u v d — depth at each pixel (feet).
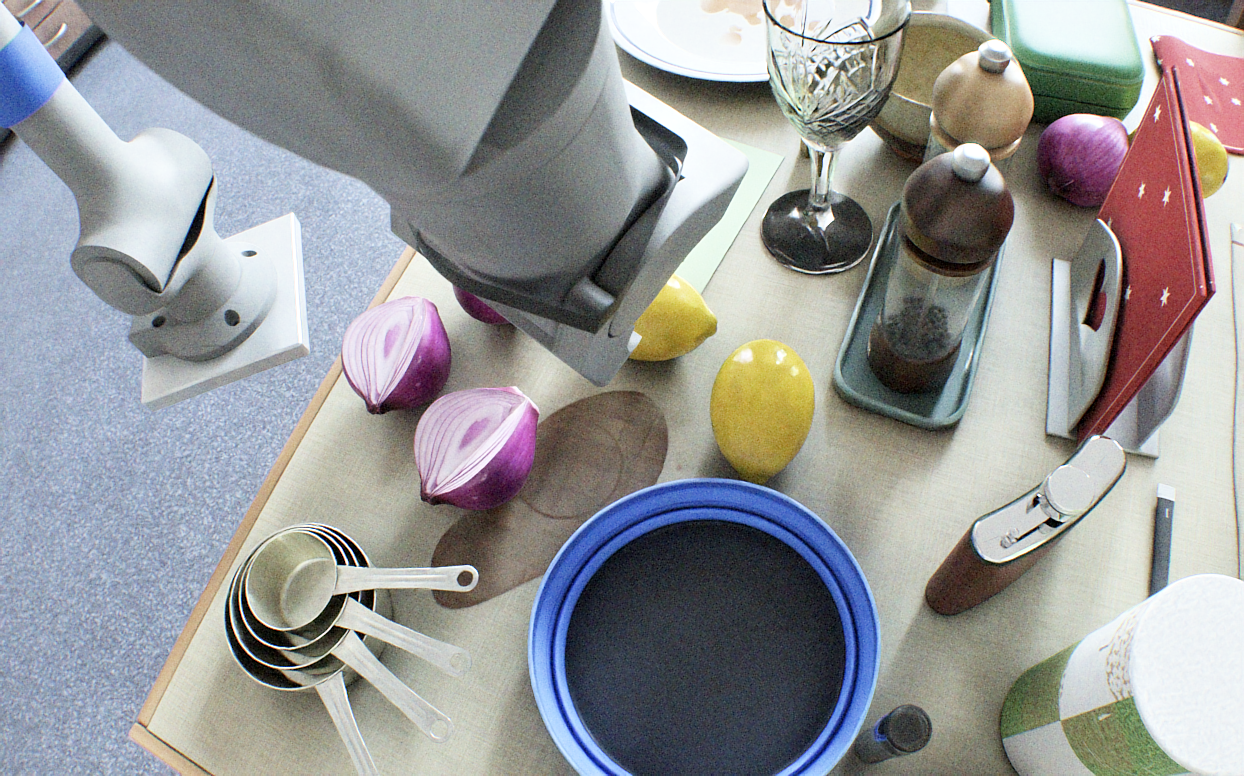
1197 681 0.766
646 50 2.131
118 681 3.965
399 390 1.565
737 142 1.982
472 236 0.584
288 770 1.350
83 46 7.596
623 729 1.315
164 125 6.555
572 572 1.443
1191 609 0.807
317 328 5.029
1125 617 0.886
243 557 1.588
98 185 1.427
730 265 1.794
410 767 1.333
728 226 1.845
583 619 1.427
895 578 1.391
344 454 1.682
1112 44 1.737
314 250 5.394
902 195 1.213
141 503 4.544
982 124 1.263
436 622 1.468
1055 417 1.483
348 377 1.588
